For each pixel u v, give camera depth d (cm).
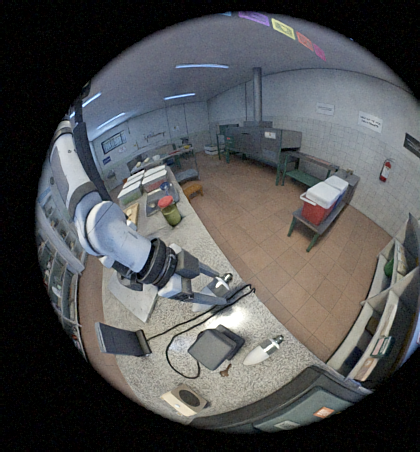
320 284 114.2
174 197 75.9
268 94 225.4
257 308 31.1
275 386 12.3
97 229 6.2
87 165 12.7
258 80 167.1
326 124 175.3
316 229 119.8
